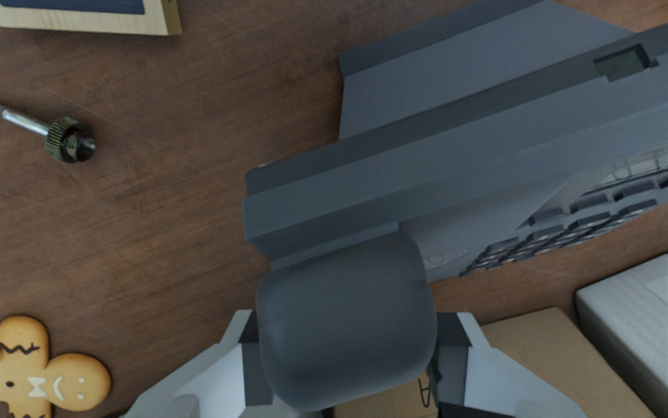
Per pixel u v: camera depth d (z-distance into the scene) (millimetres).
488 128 95
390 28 201
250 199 100
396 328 77
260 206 99
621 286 264
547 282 276
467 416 63
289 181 101
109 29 176
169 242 242
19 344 255
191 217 236
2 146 213
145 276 251
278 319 81
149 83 205
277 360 79
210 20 195
